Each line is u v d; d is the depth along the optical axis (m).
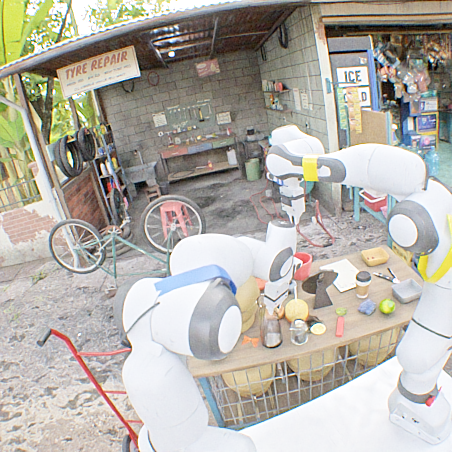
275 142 0.911
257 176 5.884
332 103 3.310
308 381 1.370
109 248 4.027
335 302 1.207
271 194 5.012
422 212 0.519
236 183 5.951
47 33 5.885
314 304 1.194
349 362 1.409
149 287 0.460
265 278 0.781
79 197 4.279
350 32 4.399
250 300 1.098
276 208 4.532
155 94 6.100
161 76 5.951
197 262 0.483
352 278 1.304
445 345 0.577
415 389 0.695
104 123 5.307
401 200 0.618
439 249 0.536
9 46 3.757
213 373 1.021
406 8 2.922
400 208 0.546
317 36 2.971
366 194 3.441
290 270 0.876
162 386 0.391
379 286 1.225
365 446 0.721
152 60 5.174
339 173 0.675
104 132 4.886
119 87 5.954
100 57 3.008
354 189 3.558
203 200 5.439
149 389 0.386
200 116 6.366
